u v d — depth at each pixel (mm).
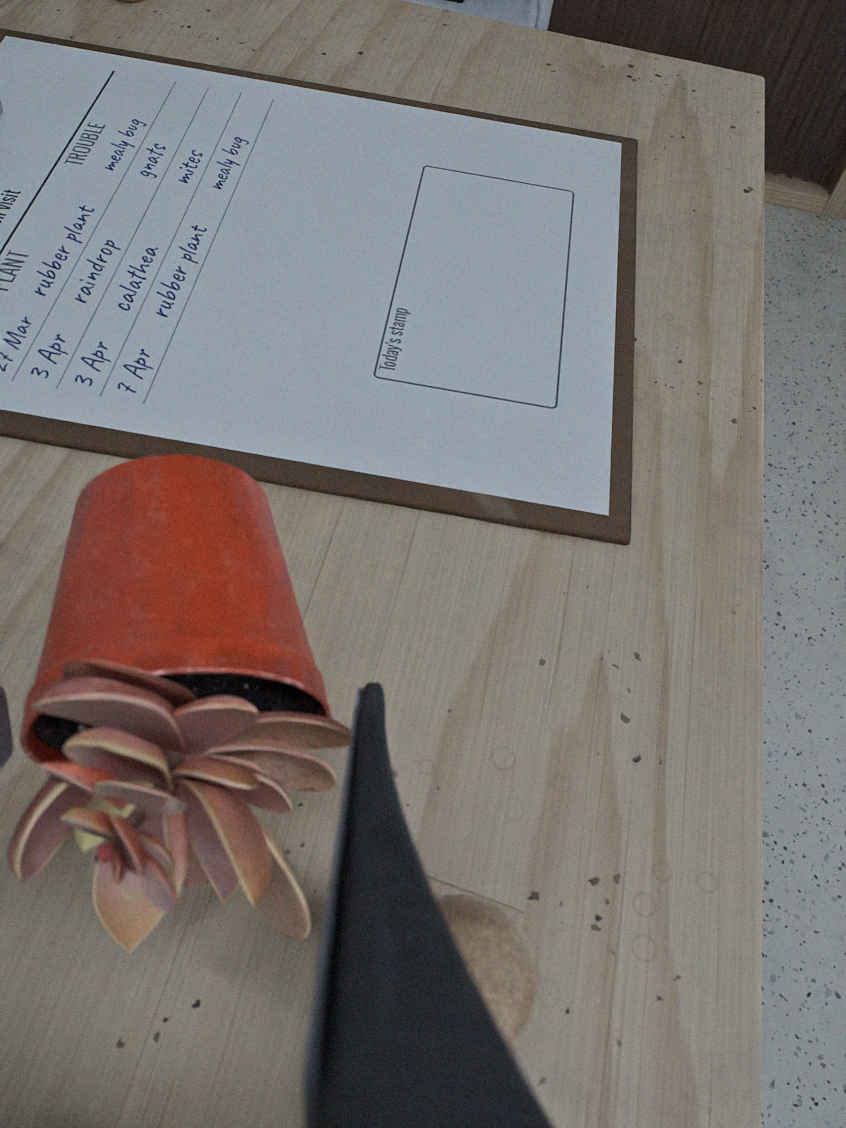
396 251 354
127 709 135
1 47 405
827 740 1218
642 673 268
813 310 1702
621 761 252
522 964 159
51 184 357
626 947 225
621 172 399
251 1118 198
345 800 119
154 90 398
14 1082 198
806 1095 983
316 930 221
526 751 251
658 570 288
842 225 1857
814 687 1260
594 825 241
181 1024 207
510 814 241
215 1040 206
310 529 284
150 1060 203
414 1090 73
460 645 267
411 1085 73
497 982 155
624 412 320
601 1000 218
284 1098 201
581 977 220
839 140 1856
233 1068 203
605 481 301
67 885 221
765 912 1086
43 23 426
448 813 239
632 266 364
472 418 310
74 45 413
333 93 409
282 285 337
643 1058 212
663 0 1717
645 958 224
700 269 373
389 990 83
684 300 361
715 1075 212
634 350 343
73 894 220
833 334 1670
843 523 1426
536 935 225
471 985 86
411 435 304
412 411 309
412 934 91
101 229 345
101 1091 199
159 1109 198
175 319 323
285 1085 202
